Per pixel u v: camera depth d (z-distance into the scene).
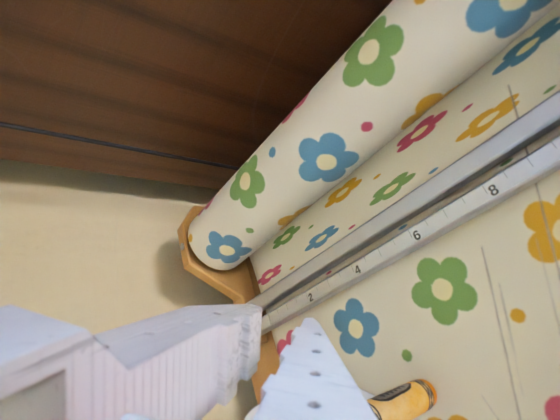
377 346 0.253
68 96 0.288
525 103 0.199
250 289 0.358
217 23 0.272
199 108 0.340
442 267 0.225
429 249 0.232
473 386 0.205
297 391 0.056
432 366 0.223
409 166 0.248
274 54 0.312
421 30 0.183
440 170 0.232
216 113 0.352
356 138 0.224
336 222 0.291
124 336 0.070
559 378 0.176
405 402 0.197
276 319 0.308
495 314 0.200
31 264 0.325
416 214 0.233
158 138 0.358
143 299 0.370
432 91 0.201
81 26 0.245
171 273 0.405
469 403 0.205
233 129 0.379
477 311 0.207
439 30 0.179
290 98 0.364
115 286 0.360
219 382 0.083
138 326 0.076
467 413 0.205
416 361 0.231
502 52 0.209
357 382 0.262
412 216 0.234
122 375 0.055
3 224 0.329
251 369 0.093
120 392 0.055
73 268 0.345
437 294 0.226
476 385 0.204
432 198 0.218
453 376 0.213
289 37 0.302
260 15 0.277
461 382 0.210
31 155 0.328
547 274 0.184
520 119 0.186
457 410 0.210
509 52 0.206
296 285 0.297
